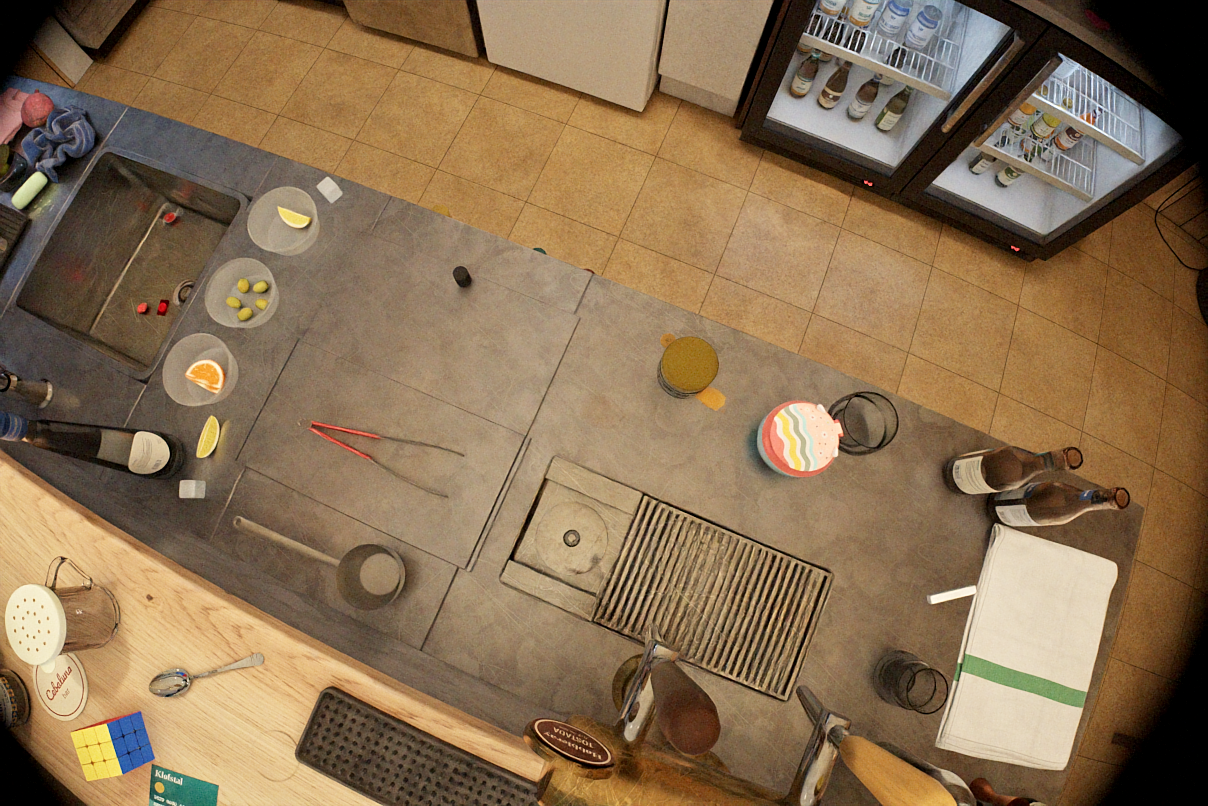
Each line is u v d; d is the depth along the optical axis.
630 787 0.393
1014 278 1.841
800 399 0.855
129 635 0.577
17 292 0.900
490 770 0.542
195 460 0.838
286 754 0.554
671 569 0.776
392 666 0.682
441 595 0.798
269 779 0.547
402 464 0.824
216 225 1.137
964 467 0.780
